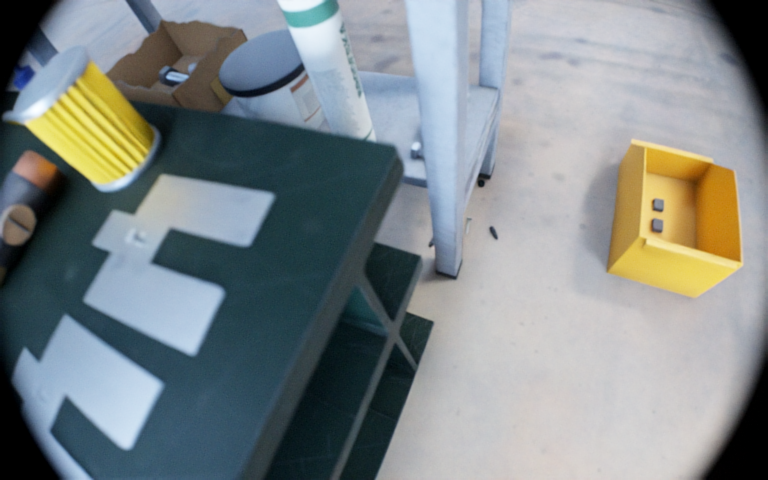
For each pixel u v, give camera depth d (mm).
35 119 184
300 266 187
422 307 593
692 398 446
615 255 537
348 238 190
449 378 531
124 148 234
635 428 447
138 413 161
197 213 218
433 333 569
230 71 462
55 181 249
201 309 183
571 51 838
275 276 187
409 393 531
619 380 482
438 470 473
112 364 177
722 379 445
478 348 545
